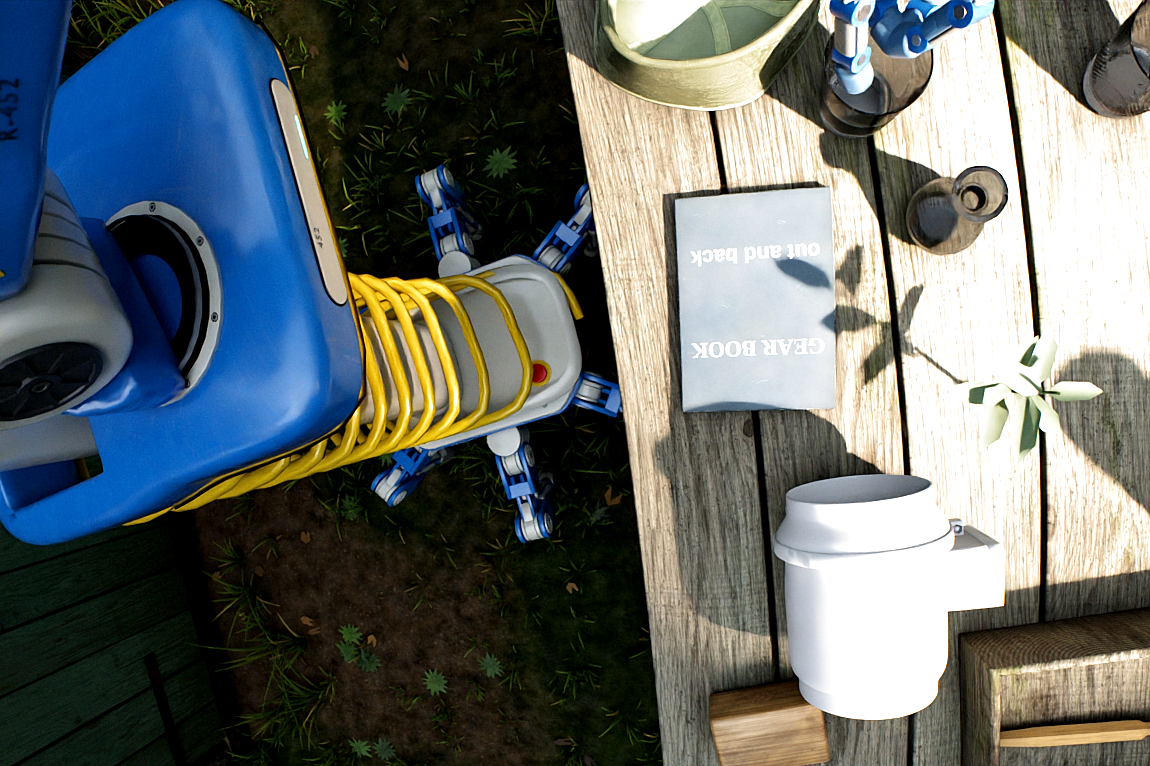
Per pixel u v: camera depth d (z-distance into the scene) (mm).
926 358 563
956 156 519
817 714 604
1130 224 481
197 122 365
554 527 1489
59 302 270
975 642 571
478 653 1617
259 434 398
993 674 517
